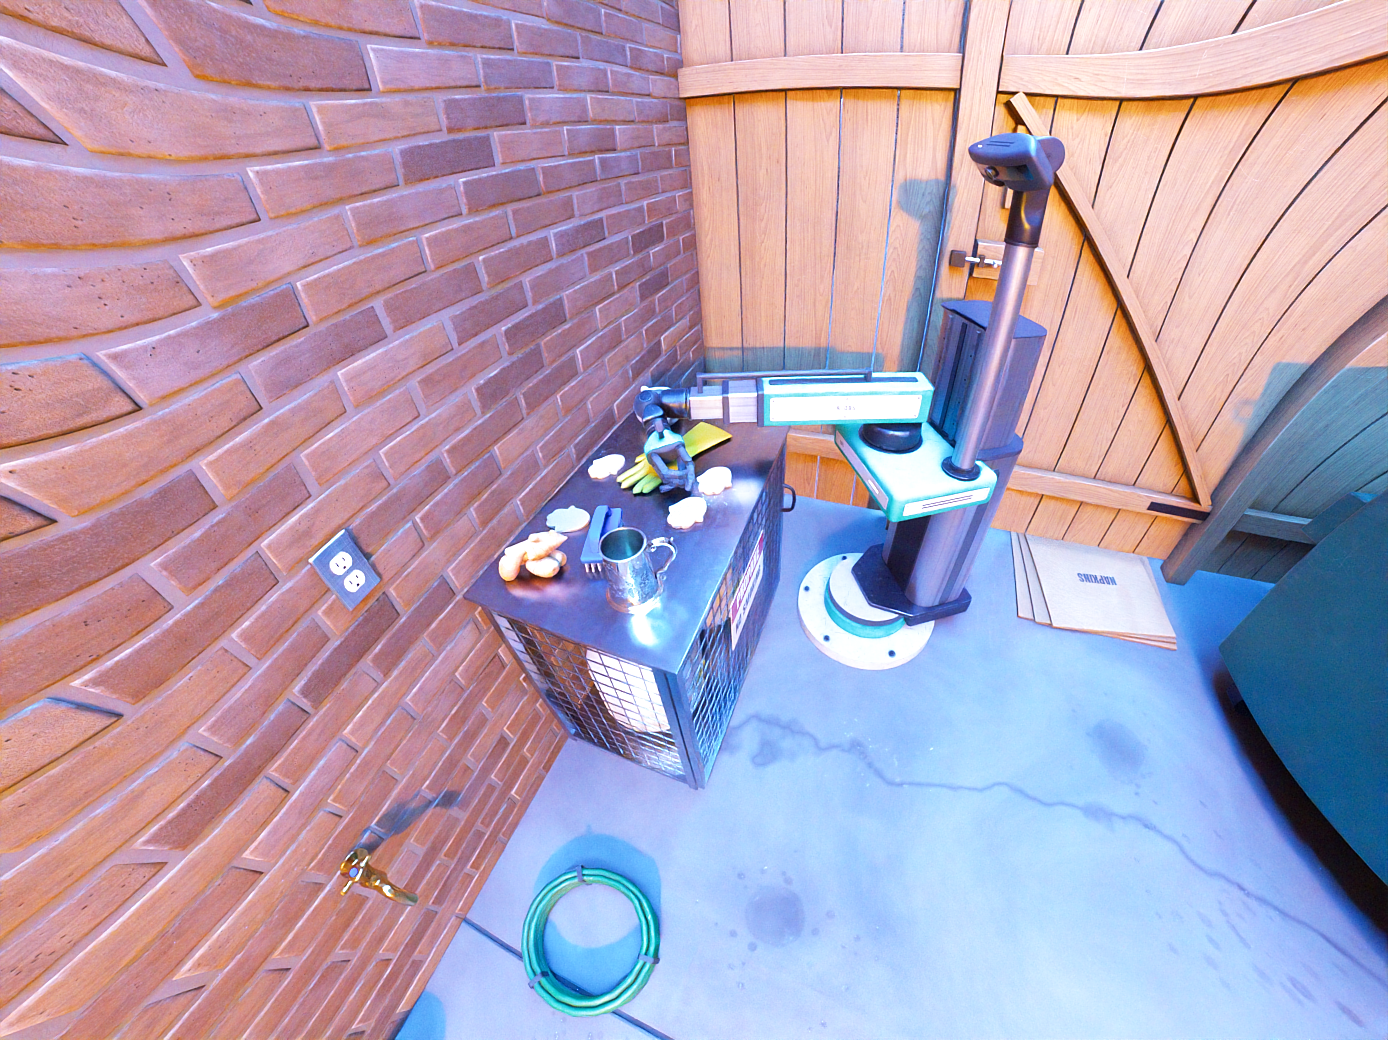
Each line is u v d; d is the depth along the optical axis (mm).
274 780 516
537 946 854
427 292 668
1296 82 783
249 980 509
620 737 1278
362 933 658
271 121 399
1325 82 776
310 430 537
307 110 428
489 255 765
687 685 1146
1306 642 903
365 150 508
